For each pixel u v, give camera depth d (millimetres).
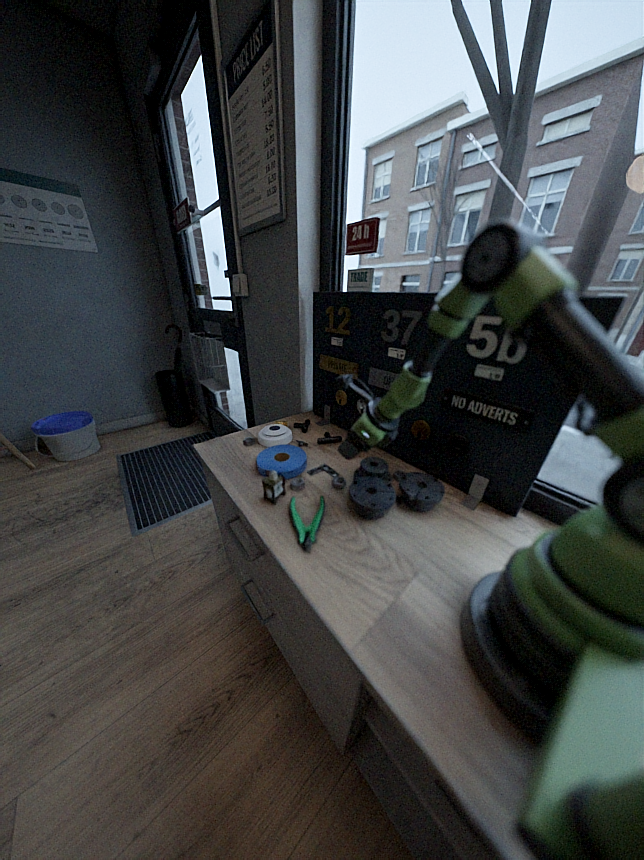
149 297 1928
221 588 983
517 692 246
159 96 1173
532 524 514
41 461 1658
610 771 144
